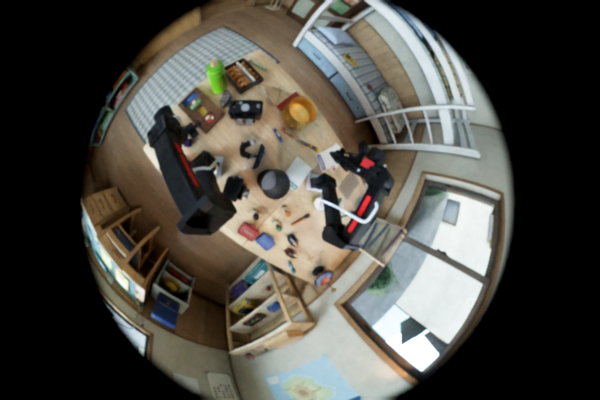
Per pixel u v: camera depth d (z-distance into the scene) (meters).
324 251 0.872
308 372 0.360
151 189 0.795
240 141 0.506
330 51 0.798
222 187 0.524
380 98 1.103
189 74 0.604
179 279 0.999
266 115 0.516
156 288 0.571
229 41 0.590
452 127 0.482
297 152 0.623
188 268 1.147
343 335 0.528
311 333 0.656
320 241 0.830
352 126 1.581
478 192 0.311
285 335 0.555
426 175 0.863
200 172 0.297
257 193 0.597
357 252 0.962
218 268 1.323
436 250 0.501
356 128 1.617
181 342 0.382
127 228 0.627
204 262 1.232
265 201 0.622
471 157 0.396
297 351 0.561
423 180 0.880
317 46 0.801
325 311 0.755
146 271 0.693
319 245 0.836
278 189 0.536
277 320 0.898
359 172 0.400
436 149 0.816
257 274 1.291
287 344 0.594
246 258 1.447
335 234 0.387
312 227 0.773
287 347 0.623
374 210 0.315
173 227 0.998
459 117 0.502
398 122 1.203
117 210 0.400
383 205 1.072
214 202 0.181
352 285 0.791
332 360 0.394
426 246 0.583
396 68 0.842
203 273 1.248
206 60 0.614
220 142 0.470
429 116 1.039
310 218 0.750
